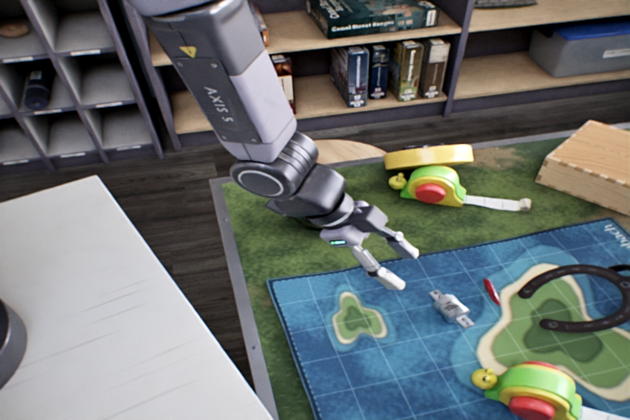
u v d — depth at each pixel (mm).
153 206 2076
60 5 2045
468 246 756
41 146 2140
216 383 595
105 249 746
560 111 2484
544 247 753
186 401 580
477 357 631
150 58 1938
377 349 642
